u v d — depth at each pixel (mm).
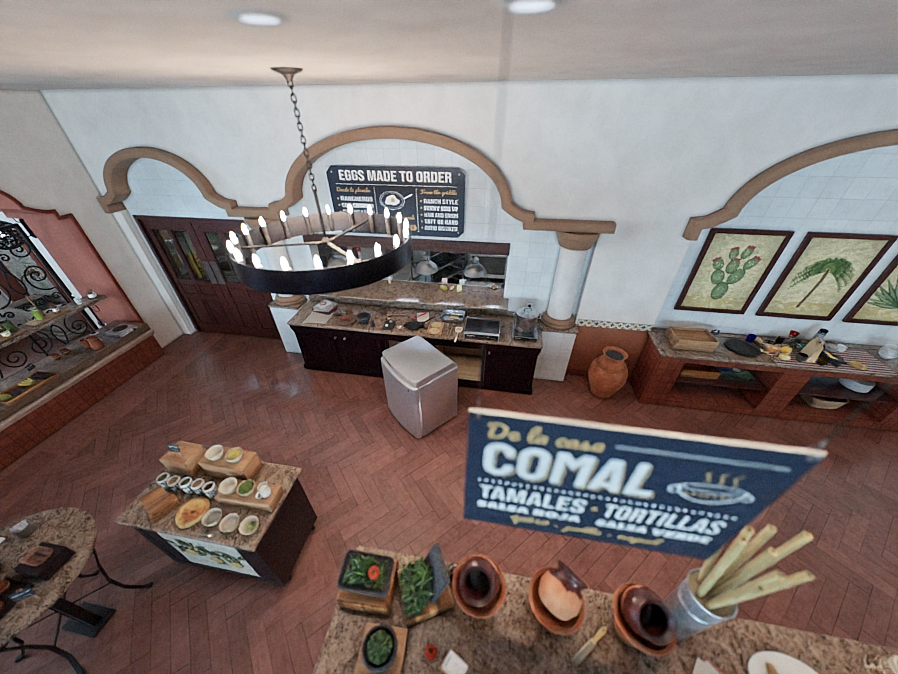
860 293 3755
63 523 2404
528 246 4086
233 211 4235
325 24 868
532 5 702
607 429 978
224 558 2583
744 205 3253
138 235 4948
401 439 4059
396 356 3857
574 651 1808
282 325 5190
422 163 3738
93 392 4552
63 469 3755
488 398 4614
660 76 2697
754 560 1374
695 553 1297
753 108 2926
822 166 3155
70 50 1229
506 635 1865
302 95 3460
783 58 1635
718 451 954
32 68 1779
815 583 2817
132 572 2919
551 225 3671
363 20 830
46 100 3945
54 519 2427
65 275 5206
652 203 3494
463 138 3440
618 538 1329
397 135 3409
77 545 2282
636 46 1249
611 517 1249
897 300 3712
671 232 3627
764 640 1840
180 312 5724
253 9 728
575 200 3603
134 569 2938
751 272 3801
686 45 1237
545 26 912
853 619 2619
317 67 1848
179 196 4498
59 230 4416
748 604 2702
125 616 2667
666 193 3419
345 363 4967
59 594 2068
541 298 4470
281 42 1110
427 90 3252
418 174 3758
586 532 1344
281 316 5082
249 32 955
